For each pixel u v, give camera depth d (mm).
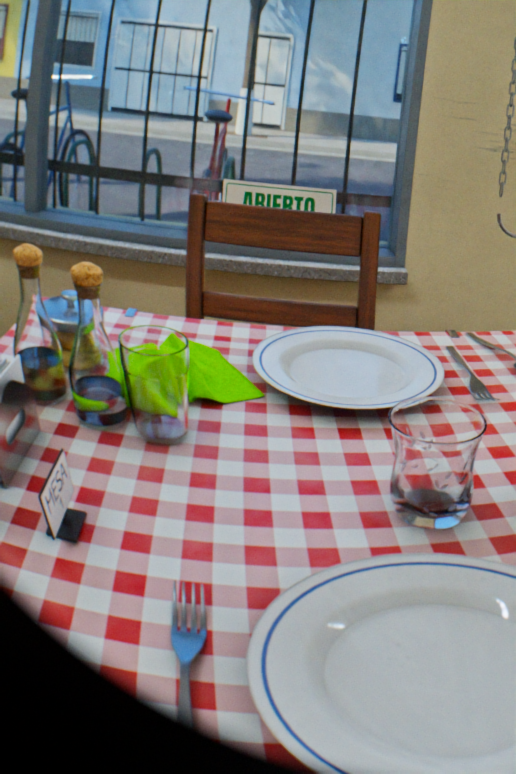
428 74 1440
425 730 200
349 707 209
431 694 232
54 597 215
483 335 920
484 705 226
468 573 351
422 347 788
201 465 445
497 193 1509
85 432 429
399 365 748
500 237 1518
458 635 292
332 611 288
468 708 222
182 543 331
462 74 1466
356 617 293
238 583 307
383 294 1430
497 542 416
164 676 193
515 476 526
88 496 341
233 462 465
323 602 294
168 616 248
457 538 416
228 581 306
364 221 1153
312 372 684
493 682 248
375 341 794
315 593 301
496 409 672
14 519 268
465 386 728
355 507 440
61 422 427
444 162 1463
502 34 1493
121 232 1215
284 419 570
